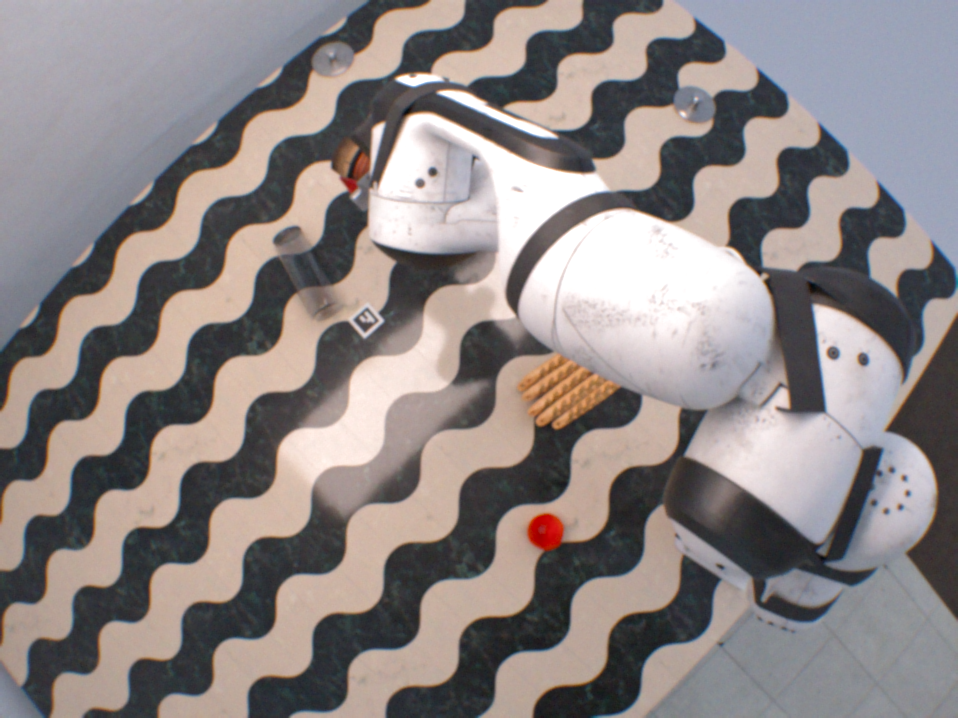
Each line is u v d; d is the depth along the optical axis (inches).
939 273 40.01
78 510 37.37
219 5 36.45
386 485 37.73
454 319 39.46
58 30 28.32
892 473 13.92
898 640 68.76
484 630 36.20
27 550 36.81
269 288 39.90
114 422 38.42
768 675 68.60
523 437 38.19
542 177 15.74
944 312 39.48
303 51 43.15
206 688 35.40
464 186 22.02
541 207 15.47
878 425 13.06
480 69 42.65
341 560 36.95
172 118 41.88
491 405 38.53
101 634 35.89
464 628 36.22
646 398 38.55
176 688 35.35
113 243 40.63
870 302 13.09
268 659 35.83
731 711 67.89
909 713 66.82
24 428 38.33
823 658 68.75
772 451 12.92
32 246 39.38
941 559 70.69
